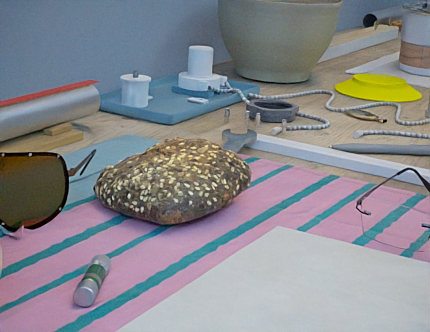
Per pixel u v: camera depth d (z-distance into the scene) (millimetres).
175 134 946
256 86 1138
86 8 1055
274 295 589
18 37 967
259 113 984
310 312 570
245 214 730
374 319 565
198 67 1096
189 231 682
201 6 1271
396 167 850
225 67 1292
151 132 947
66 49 1039
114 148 873
